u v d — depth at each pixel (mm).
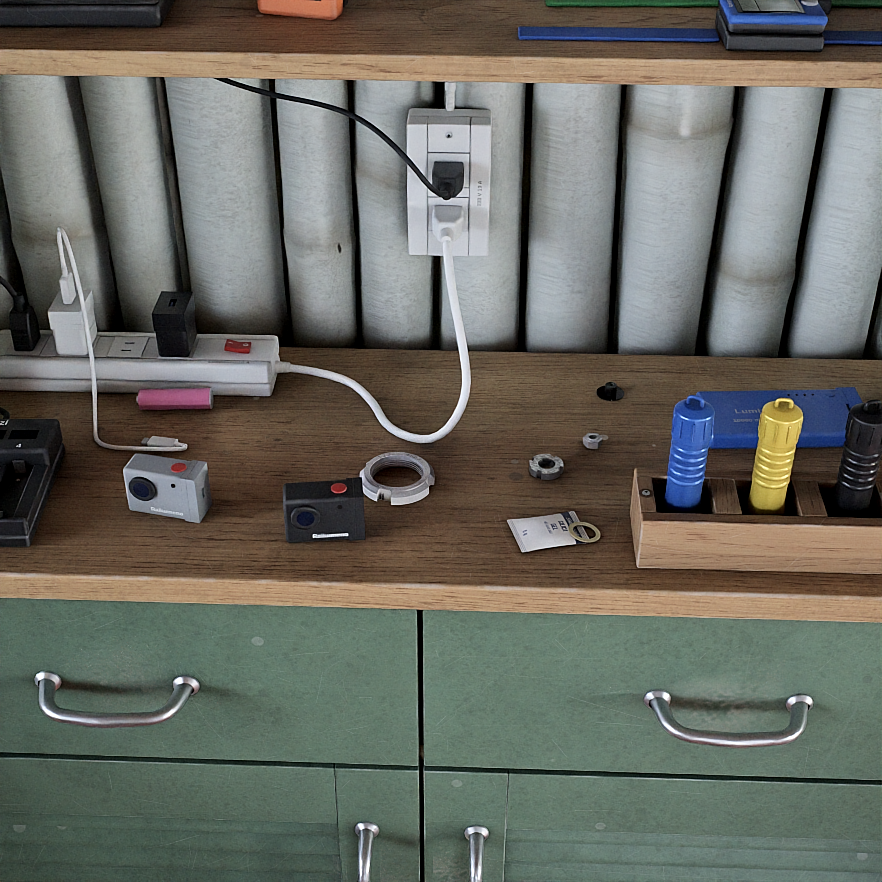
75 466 1091
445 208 1125
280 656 1027
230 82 1090
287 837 1163
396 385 1193
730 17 868
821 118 1200
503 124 1141
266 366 1158
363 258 1226
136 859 1183
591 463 1096
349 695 1048
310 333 1260
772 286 1209
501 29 916
